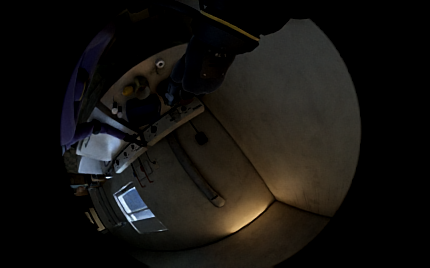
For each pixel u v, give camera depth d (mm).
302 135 233
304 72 108
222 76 96
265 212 629
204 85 100
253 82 346
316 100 115
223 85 561
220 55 64
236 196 766
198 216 653
